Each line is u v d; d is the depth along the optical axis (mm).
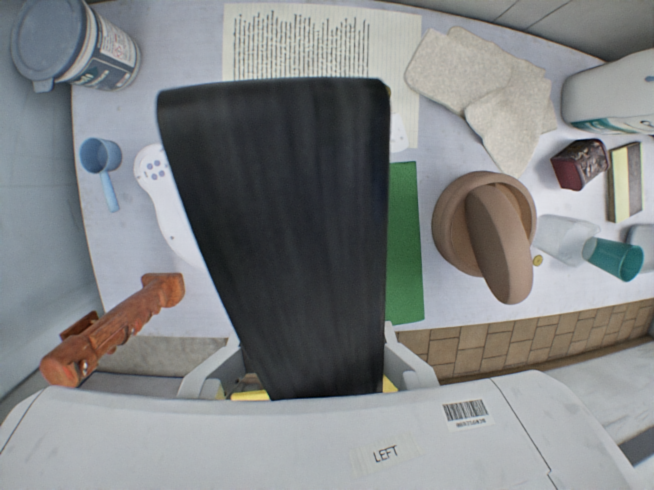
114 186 349
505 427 80
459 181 425
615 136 500
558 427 80
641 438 1154
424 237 471
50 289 313
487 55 395
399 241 461
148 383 1265
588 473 64
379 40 376
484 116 427
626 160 501
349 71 380
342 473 62
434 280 497
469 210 386
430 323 520
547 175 489
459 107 420
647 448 1086
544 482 66
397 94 402
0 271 229
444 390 92
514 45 415
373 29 370
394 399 86
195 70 336
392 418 79
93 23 211
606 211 543
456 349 1691
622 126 372
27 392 240
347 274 66
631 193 526
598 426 77
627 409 1393
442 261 490
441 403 86
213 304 427
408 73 395
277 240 53
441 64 398
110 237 365
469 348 1711
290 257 56
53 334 310
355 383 93
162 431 60
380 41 376
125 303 299
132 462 50
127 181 352
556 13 342
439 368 1706
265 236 52
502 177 401
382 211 61
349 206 57
